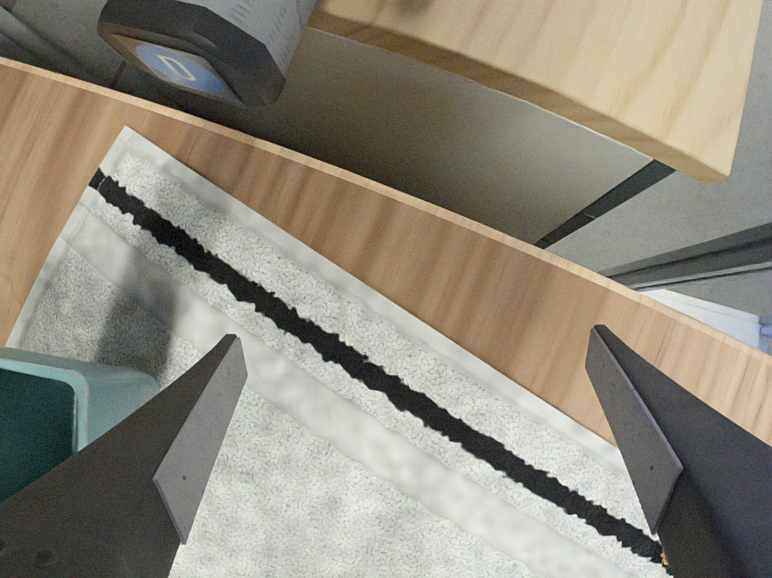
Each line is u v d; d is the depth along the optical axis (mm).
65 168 250
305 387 232
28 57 422
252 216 237
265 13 79
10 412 199
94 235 243
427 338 229
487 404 226
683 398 113
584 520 220
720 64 277
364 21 294
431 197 688
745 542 72
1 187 253
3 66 258
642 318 226
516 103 321
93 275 241
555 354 229
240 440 233
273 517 230
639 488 112
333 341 232
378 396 229
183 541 107
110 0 72
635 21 282
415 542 225
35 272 248
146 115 248
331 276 233
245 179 242
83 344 240
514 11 288
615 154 327
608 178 372
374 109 442
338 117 504
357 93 419
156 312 238
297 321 233
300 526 229
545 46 286
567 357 228
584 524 220
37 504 87
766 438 219
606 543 219
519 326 230
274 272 235
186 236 239
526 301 231
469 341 231
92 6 404
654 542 217
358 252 237
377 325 231
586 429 222
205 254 238
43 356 181
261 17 78
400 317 230
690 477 91
